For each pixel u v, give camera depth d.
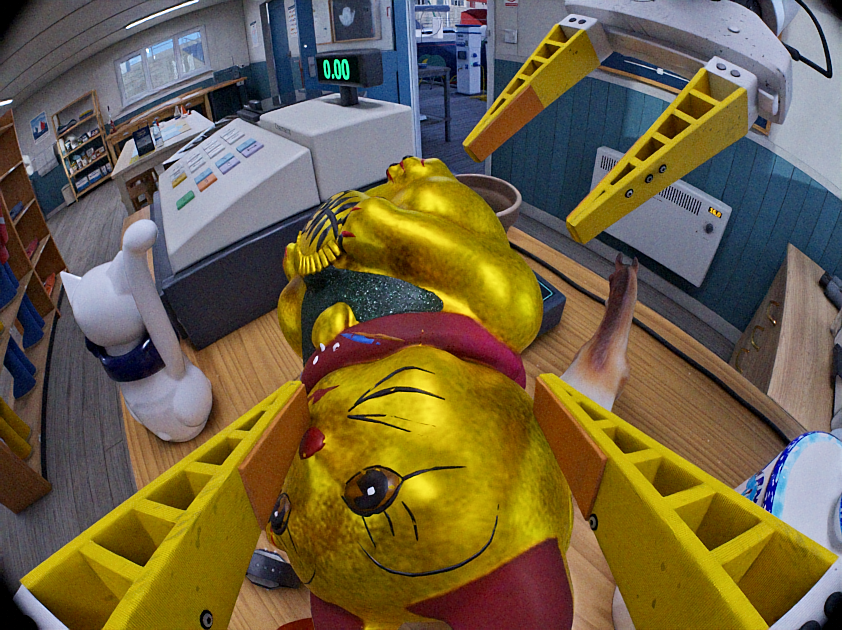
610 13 0.119
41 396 1.206
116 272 0.204
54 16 0.830
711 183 1.273
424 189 0.142
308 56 1.996
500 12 1.638
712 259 1.390
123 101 3.988
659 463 0.052
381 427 0.088
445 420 0.086
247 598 0.198
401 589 0.067
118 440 1.197
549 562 0.069
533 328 0.125
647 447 0.056
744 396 0.303
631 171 0.100
